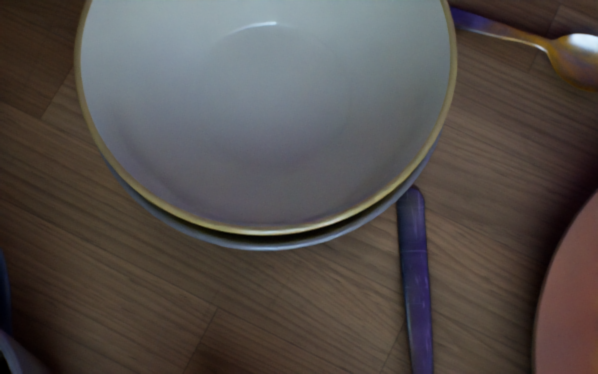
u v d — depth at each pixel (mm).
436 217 503
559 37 533
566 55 526
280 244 437
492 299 491
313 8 496
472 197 506
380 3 483
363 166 467
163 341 484
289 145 482
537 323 454
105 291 492
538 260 497
